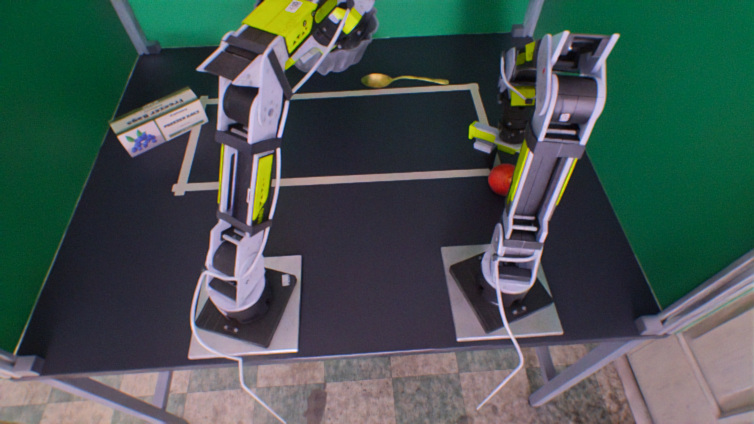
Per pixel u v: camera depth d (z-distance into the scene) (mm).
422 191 955
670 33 729
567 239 879
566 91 502
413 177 978
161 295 817
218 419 1366
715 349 1086
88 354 754
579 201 934
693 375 1158
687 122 702
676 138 728
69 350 758
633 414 1361
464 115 1094
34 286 810
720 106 637
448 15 1245
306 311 796
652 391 1331
